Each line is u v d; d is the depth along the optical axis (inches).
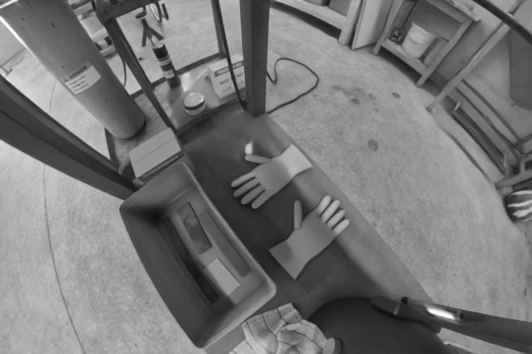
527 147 31.31
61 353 13.71
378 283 15.54
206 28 55.23
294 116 37.15
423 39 38.87
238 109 37.19
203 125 34.95
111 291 20.53
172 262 15.14
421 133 38.48
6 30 48.09
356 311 10.59
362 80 45.29
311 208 18.81
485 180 34.00
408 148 35.90
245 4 11.14
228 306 14.11
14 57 63.76
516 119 31.77
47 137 7.72
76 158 10.27
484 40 29.67
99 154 19.39
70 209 25.18
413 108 42.48
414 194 31.00
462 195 31.53
